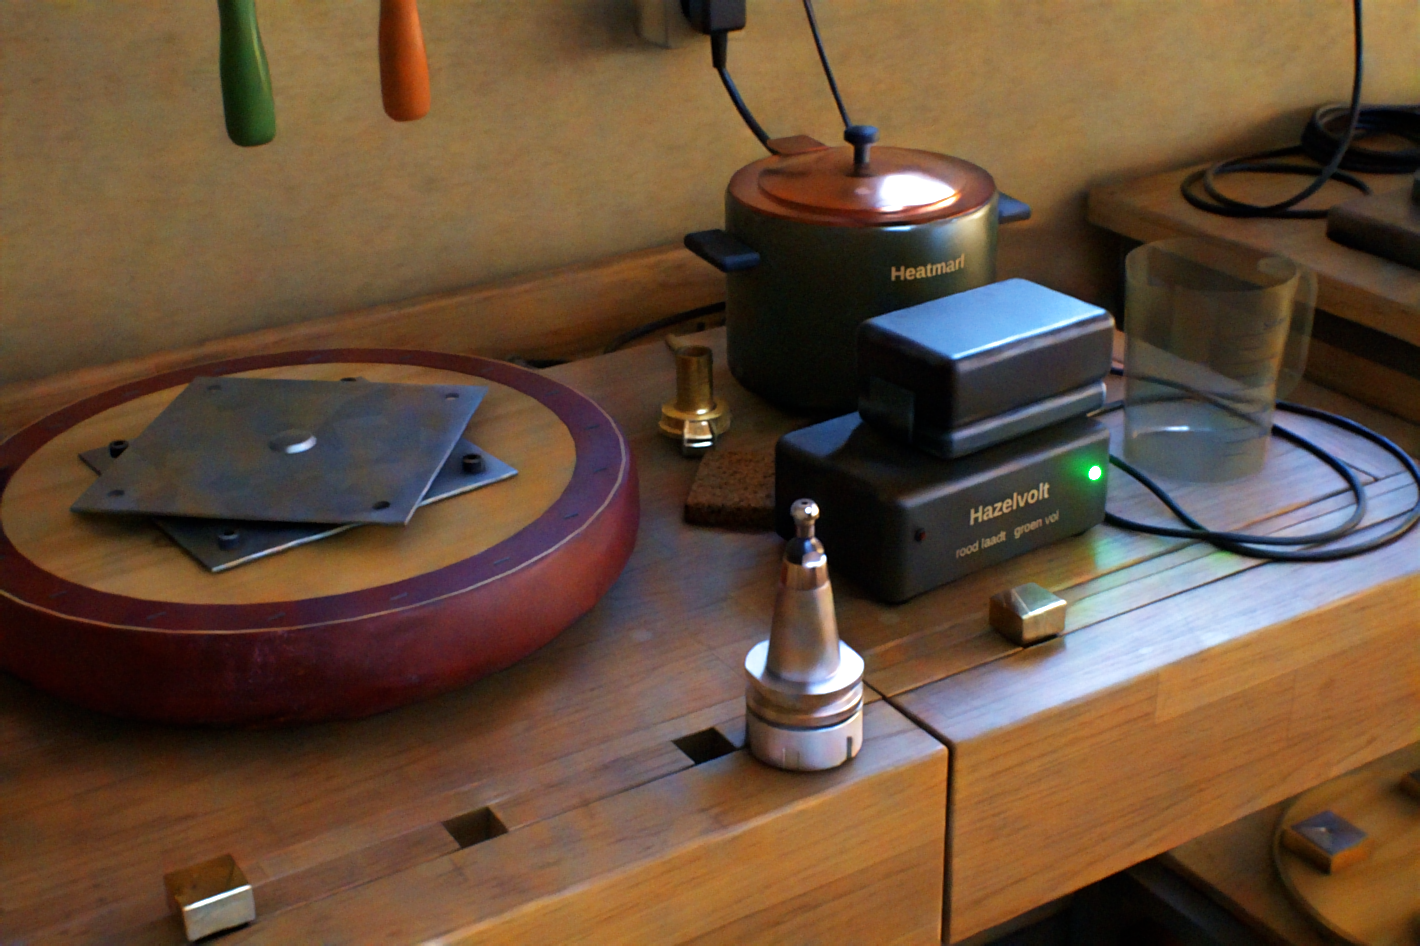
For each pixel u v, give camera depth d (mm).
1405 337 1413
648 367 1241
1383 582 966
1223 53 1715
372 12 1292
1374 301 1430
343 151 1317
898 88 1542
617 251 1459
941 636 926
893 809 834
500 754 841
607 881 762
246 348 1296
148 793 819
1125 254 1683
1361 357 1483
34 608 838
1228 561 989
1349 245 1519
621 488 937
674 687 888
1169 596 958
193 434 969
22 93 1194
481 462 948
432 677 844
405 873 766
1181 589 963
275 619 825
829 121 1519
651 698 880
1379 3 1797
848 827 823
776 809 800
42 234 1231
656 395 1199
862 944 855
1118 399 1179
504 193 1392
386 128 1327
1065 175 1669
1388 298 1418
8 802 816
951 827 859
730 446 1128
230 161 1278
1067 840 904
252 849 782
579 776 824
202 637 814
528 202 1405
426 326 1361
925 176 1138
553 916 753
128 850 783
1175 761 926
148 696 826
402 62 1180
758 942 819
